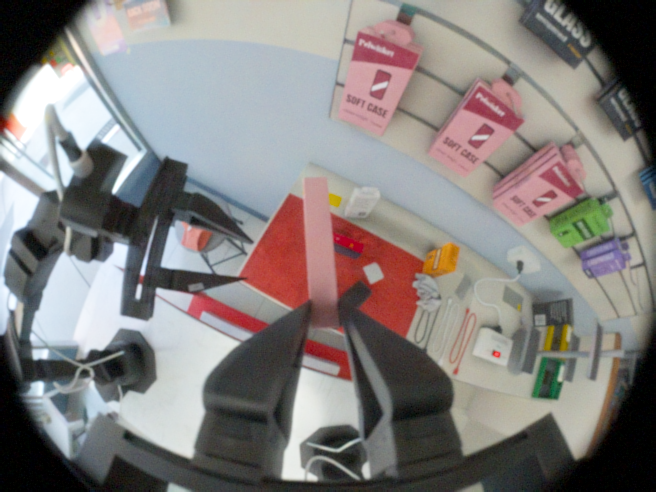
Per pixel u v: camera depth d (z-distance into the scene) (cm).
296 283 56.5
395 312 57.1
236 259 142.9
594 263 26.9
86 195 6.1
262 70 41.9
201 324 50.9
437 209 60.3
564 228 29.2
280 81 43.7
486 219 51.9
